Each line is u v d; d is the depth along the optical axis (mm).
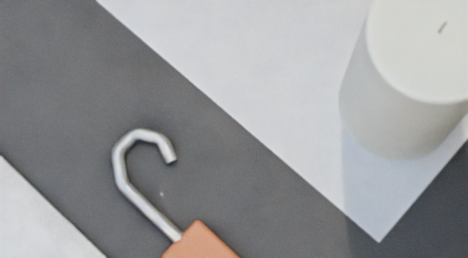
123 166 757
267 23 784
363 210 760
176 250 746
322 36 782
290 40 782
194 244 747
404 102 632
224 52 780
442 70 621
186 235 748
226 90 775
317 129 770
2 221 752
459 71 621
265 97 774
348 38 782
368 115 697
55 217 752
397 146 726
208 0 787
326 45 781
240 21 784
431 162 767
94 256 748
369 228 758
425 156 768
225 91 775
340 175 765
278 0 787
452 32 625
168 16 784
